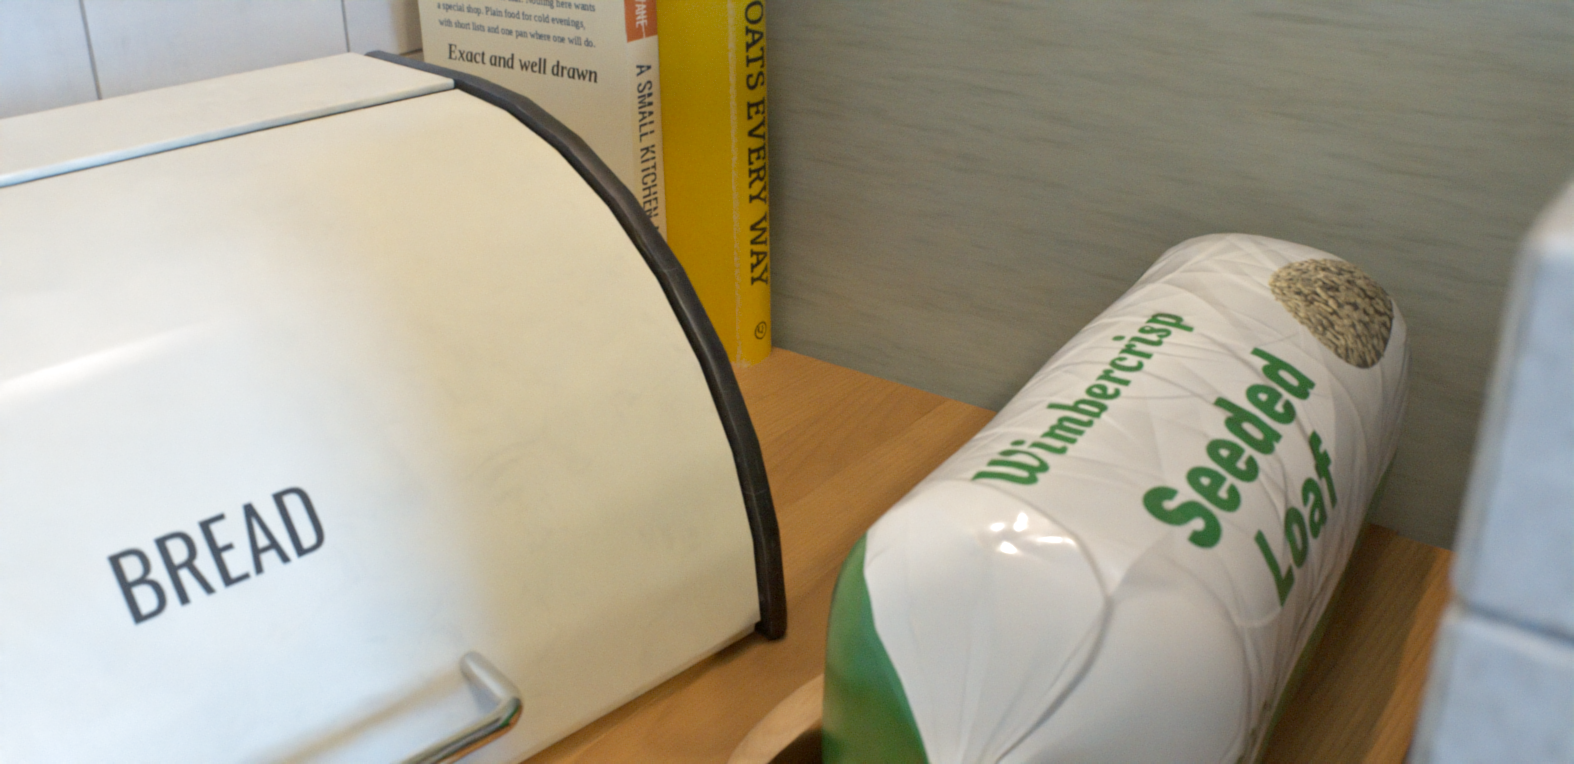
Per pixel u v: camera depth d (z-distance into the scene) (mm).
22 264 419
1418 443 596
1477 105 537
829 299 773
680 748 477
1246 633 361
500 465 453
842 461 660
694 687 507
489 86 561
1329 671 507
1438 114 547
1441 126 548
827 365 758
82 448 386
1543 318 135
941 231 713
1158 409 424
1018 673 351
